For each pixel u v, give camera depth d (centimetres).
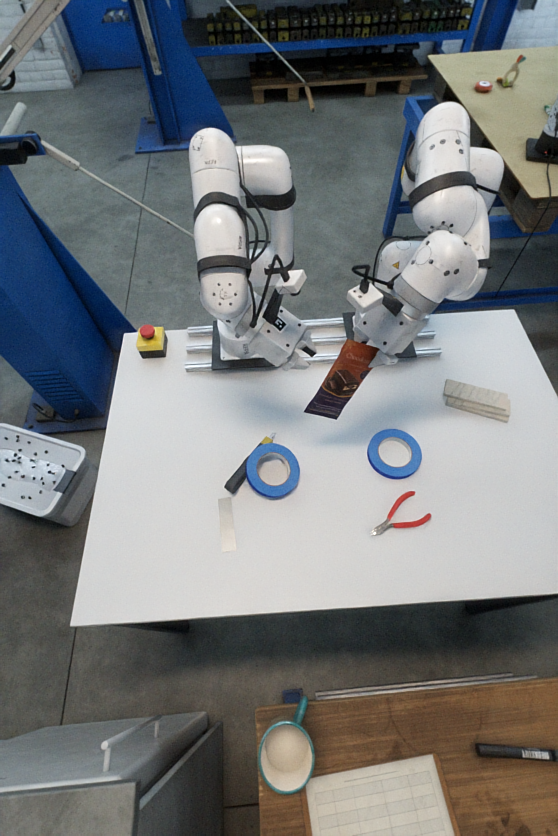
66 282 168.0
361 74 354.9
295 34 319.4
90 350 185.6
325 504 89.0
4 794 59.6
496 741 64.5
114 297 241.2
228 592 80.2
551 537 84.1
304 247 260.6
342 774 62.7
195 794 92.6
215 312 63.3
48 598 156.0
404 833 59.1
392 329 63.2
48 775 69.4
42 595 156.6
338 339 110.8
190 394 105.1
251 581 81.2
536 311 226.7
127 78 402.4
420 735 65.1
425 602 78.5
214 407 102.8
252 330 68.8
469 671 140.4
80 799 58.5
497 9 360.2
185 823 82.9
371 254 255.4
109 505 90.1
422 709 66.9
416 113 198.9
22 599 156.0
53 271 158.1
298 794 61.9
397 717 66.4
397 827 59.5
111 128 349.7
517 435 96.5
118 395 105.5
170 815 74.0
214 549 84.6
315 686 139.3
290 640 146.6
